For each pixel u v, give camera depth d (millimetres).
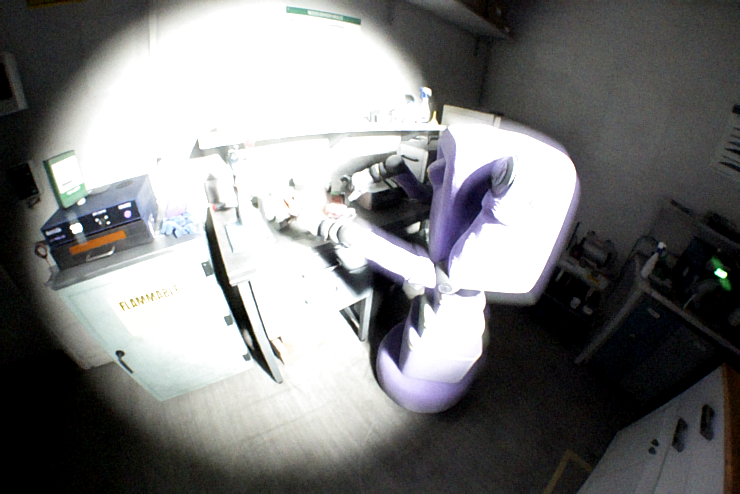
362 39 1116
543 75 1421
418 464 854
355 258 995
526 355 1367
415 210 1121
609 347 1055
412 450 915
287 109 1107
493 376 1256
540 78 1450
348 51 1112
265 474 757
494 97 1830
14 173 401
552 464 747
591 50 1049
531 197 428
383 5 1056
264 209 983
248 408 1021
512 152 486
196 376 942
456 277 592
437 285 625
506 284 659
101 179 707
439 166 701
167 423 831
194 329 839
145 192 682
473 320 919
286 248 808
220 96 891
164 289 696
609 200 1306
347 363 1327
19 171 415
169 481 597
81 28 387
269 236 825
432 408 1032
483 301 884
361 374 1273
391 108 1464
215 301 848
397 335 1317
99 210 509
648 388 803
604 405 951
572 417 945
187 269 726
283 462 821
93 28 418
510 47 1530
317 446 911
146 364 745
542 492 638
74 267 498
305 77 1071
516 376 1241
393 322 1611
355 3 977
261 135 855
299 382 1194
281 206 1066
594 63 1074
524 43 1424
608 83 1053
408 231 2212
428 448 921
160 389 835
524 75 1544
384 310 1566
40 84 375
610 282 1394
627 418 826
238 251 761
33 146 442
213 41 746
